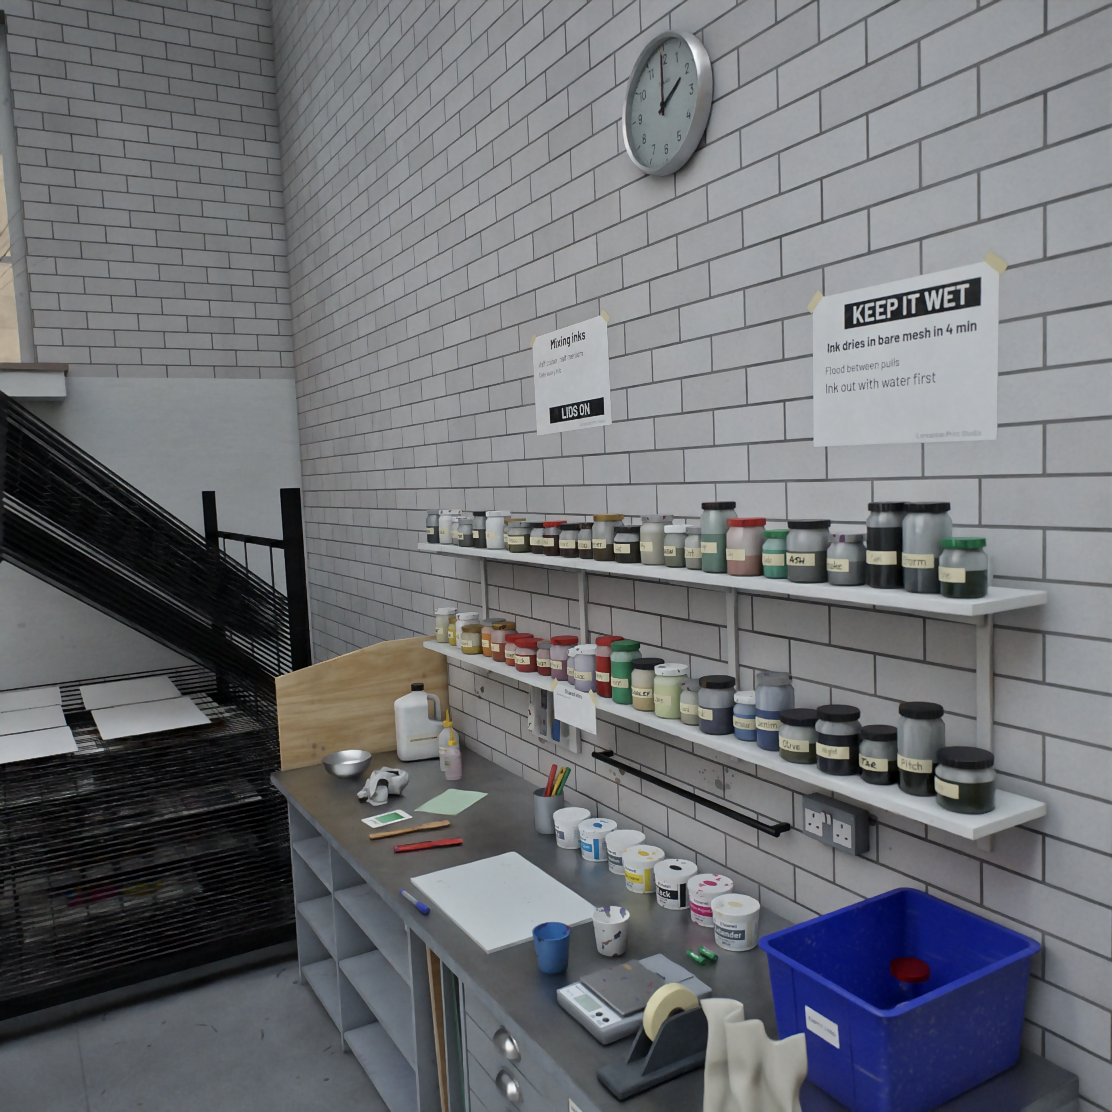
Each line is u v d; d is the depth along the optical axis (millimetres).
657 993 1643
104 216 4770
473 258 3260
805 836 2094
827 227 1897
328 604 5083
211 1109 2836
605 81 2508
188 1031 3249
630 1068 1623
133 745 3650
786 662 2100
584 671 2499
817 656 2017
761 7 2002
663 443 2420
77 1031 3279
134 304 4860
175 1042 3188
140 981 3352
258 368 5182
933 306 1700
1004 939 1646
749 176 2074
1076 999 1574
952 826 1516
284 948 3802
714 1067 1480
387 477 4155
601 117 2537
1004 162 1562
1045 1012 1625
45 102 4616
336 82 4300
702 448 2289
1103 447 1461
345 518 4710
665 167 2257
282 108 5059
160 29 4848
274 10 5038
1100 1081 1550
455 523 3171
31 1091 2960
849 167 1837
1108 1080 1538
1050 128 1491
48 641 4753
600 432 2667
